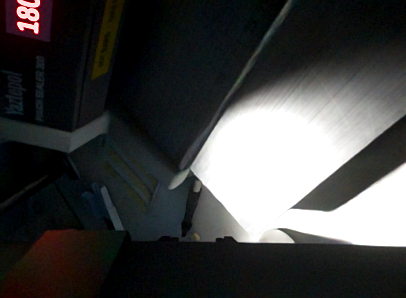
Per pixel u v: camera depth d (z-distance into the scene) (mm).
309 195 368
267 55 243
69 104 318
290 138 276
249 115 287
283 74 246
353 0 187
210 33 259
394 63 197
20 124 344
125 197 613
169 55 296
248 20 234
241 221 376
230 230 487
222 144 325
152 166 400
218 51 265
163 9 269
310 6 204
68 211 828
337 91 230
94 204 690
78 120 347
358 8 189
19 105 319
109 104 379
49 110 326
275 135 283
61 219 894
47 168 638
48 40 254
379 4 181
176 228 571
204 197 479
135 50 316
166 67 307
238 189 349
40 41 255
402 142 275
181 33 274
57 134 357
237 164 329
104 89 333
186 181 482
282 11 218
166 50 295
